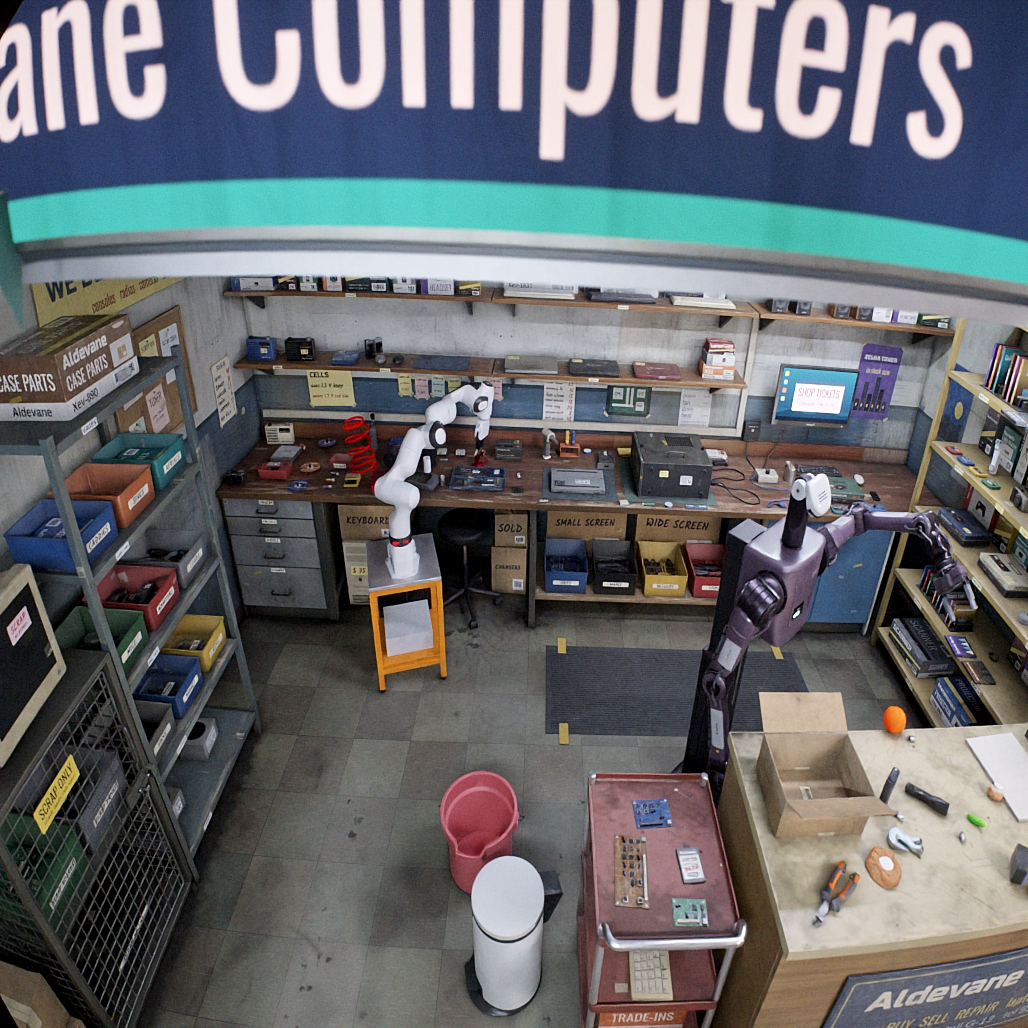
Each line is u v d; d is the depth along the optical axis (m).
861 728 3.257
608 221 0.654
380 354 3.589
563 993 2.170
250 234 0.652
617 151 0.626
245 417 3.684
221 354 3.354
